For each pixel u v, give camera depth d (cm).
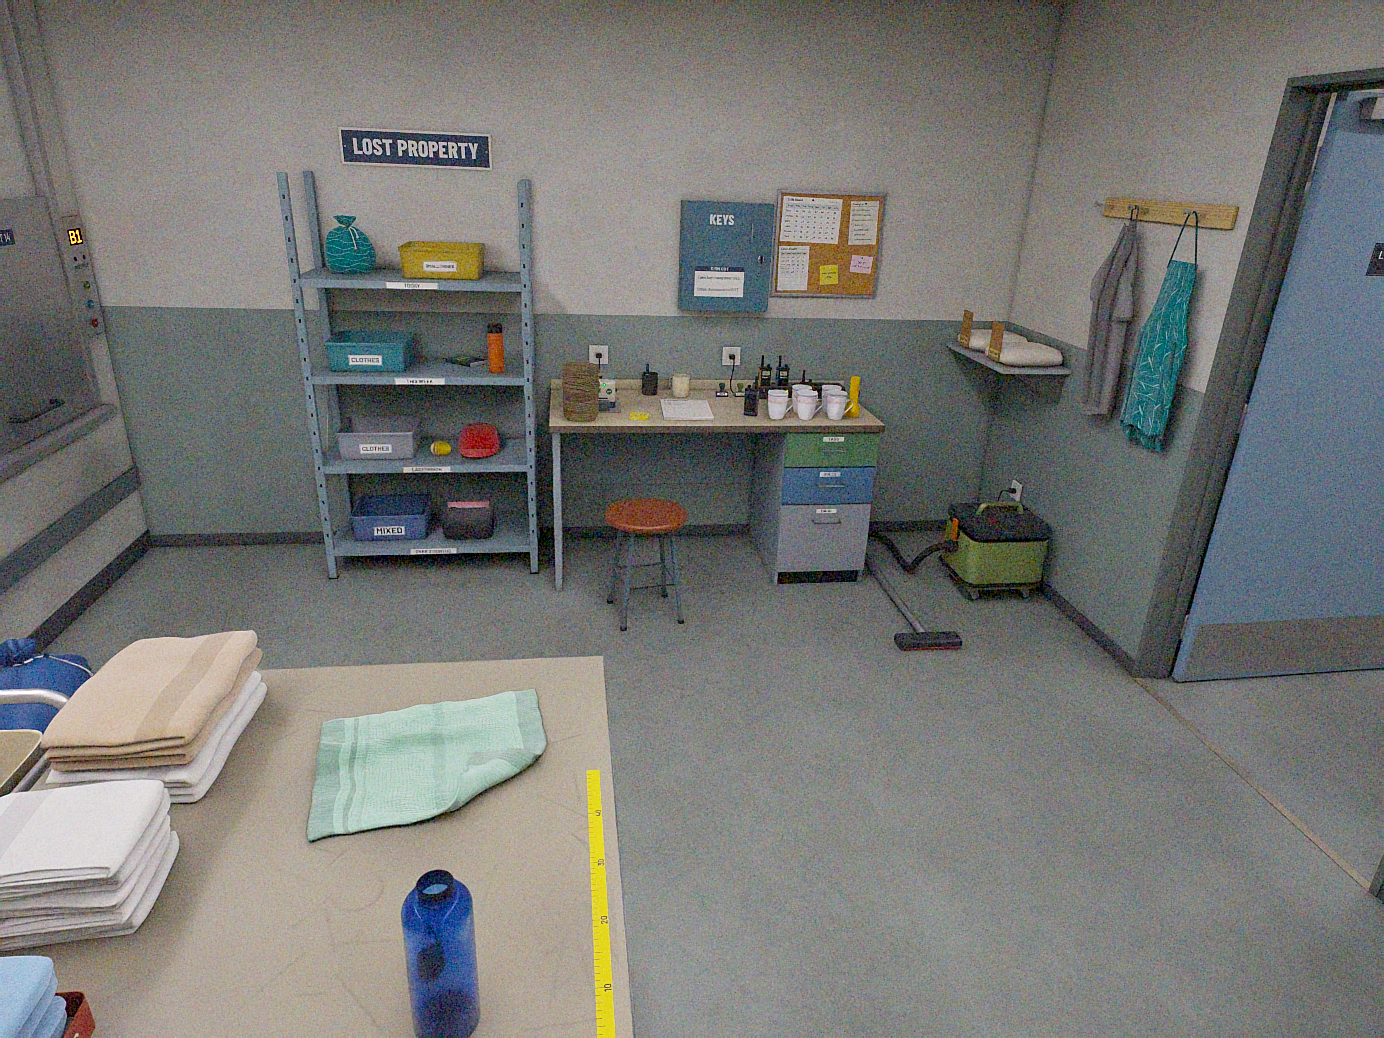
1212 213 289.9
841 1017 196.5
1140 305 329.4
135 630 339.2
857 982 205.1
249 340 381.6
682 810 257.0
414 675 163.8
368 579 386.8
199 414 390.3
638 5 354.7
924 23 372.1
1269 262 278.4
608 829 128.2
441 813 127.9
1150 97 322.1
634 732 291.0
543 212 378.9
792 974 206.4
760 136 379.7
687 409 376.7
